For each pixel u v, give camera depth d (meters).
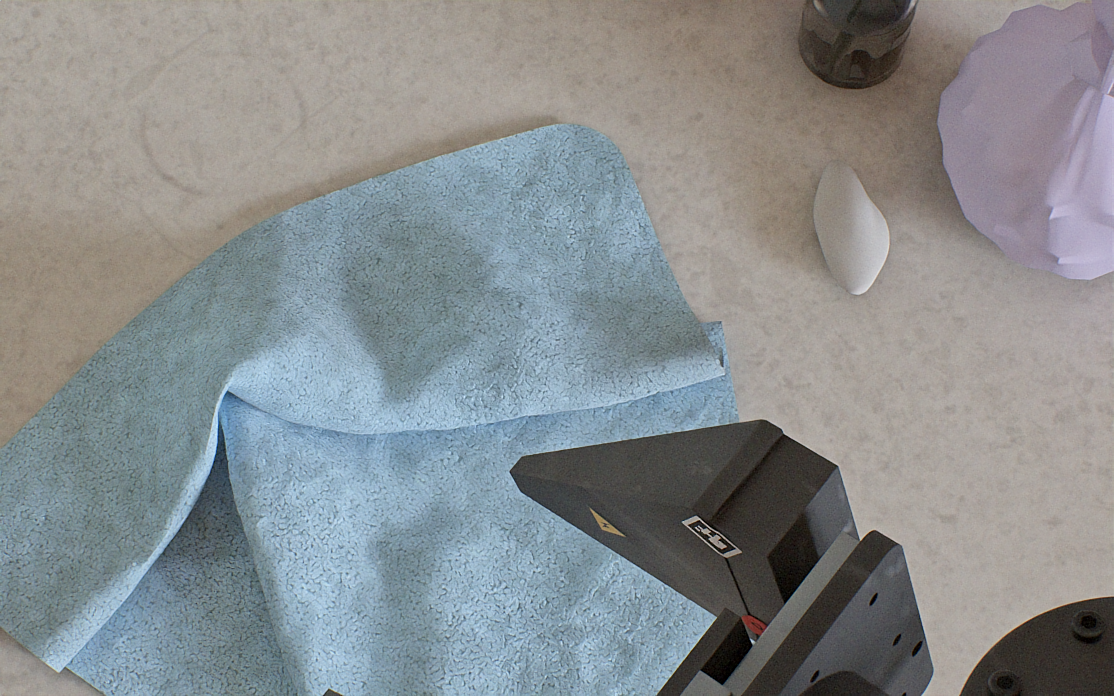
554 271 0.745
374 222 0.754
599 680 0.696
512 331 0.725
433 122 0.771
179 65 0.780
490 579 0.705
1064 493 0.720
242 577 0.709
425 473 0.721
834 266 0.741
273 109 0.773
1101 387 0.734
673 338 0.727
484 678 0.691
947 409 0.731
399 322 0.736
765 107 0.772
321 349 0.713
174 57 0.781
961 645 0.702
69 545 0.708
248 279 0.736
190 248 0.754
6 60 0.781
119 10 0.788
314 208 0.756
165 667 0.699
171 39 0.784
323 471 0.711
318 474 0.709
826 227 0.745
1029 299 0.745
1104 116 0.689
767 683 0.453
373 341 0.732
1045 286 0.747
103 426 0.724
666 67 0.778
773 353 0.739
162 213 0.759
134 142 0.769
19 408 0.734
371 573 0.703
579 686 0.694
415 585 0.699
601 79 0.777
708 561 0.502
